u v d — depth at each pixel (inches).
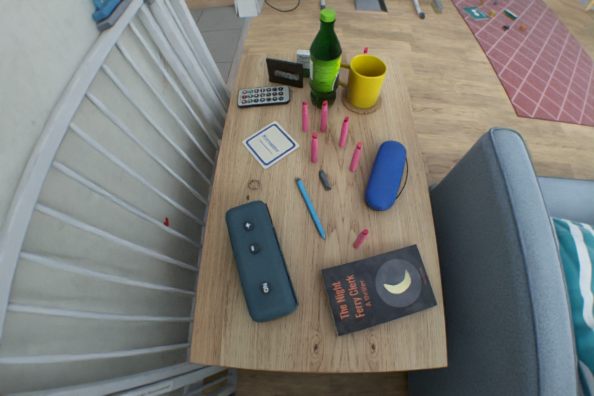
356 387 29.78
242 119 23.69
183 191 27.91
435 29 57.23
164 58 21.96
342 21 57.92
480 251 16.67
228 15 60.42
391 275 17.17
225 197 20.67
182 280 27.54
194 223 30.93
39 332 10.17
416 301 16.44
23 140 9.61
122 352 14.07
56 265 10.53
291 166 21.62
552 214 19.85
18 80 8.85
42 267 10.84
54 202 11.76
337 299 16.68
